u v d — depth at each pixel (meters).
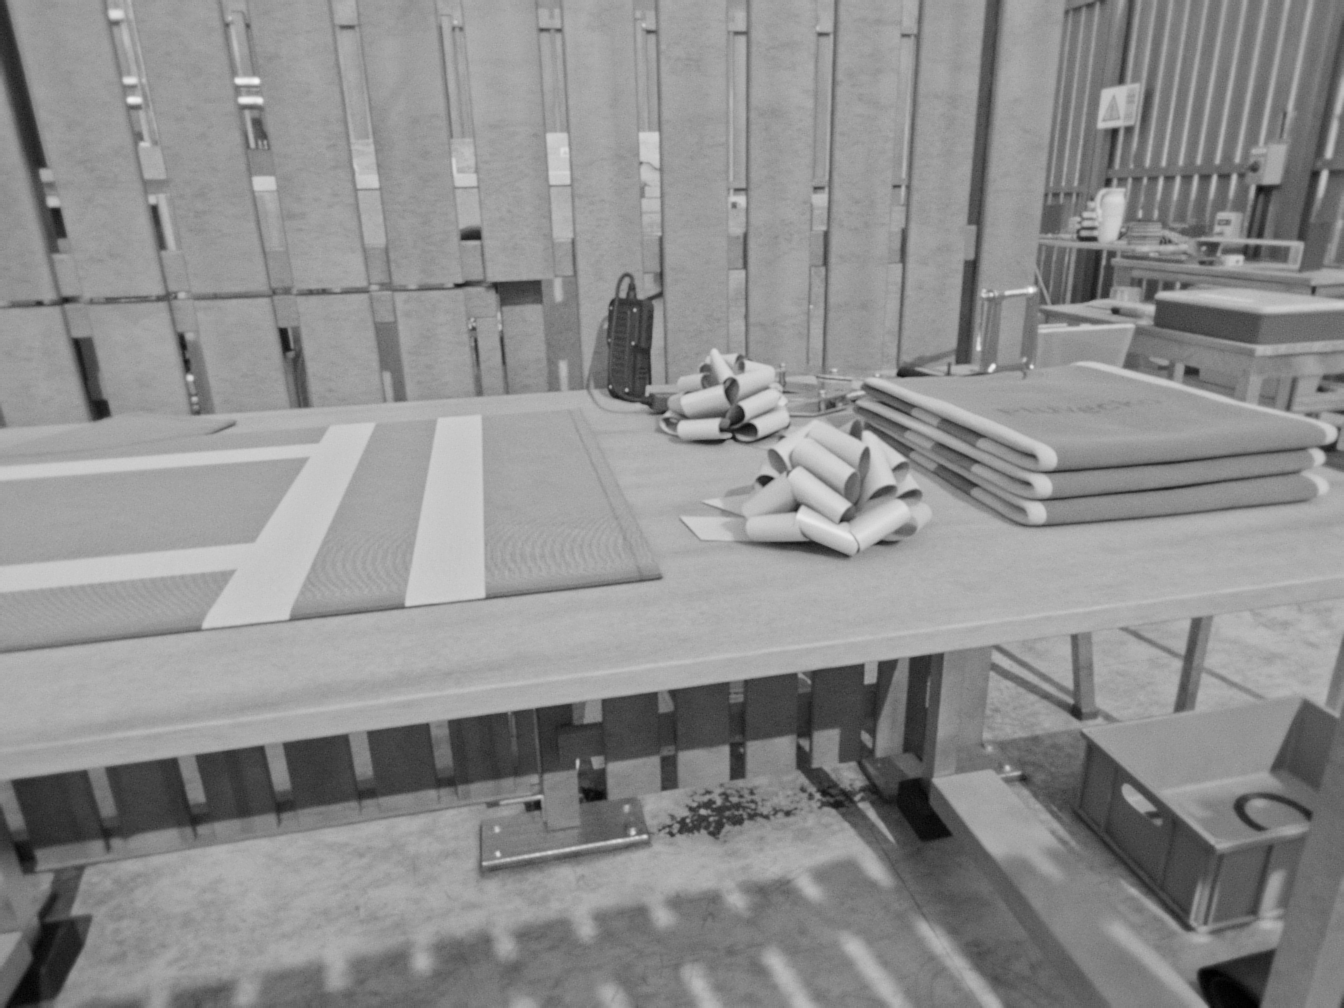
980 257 1.286
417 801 1.371
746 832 1.515
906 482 0.650
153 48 0.985
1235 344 1.439
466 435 0.964
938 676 1.423
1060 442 0.672
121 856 1.286
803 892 1.382
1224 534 0.656
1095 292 5.157
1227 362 1.467
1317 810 0.757
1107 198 3.947
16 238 1.015
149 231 1.042
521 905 1.369
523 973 1.249
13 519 0.733
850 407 1.070
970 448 0.745
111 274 1.048
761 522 0.631
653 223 3.069
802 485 0.615
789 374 1.275
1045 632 0.545
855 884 1.396
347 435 0.975
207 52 0.997
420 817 1.570
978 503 0.733
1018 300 1.316
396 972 1.255
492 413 1.081
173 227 1.991
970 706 1.551
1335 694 1.716
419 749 1.342
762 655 0.505
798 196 1.195
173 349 1.088
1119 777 1.420
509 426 0.998
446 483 0.801
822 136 6.172
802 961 1.258
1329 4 3.519
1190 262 3.328
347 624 0.547
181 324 1.098
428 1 1.027
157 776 1.265
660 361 3.235
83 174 1.009
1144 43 4.611
